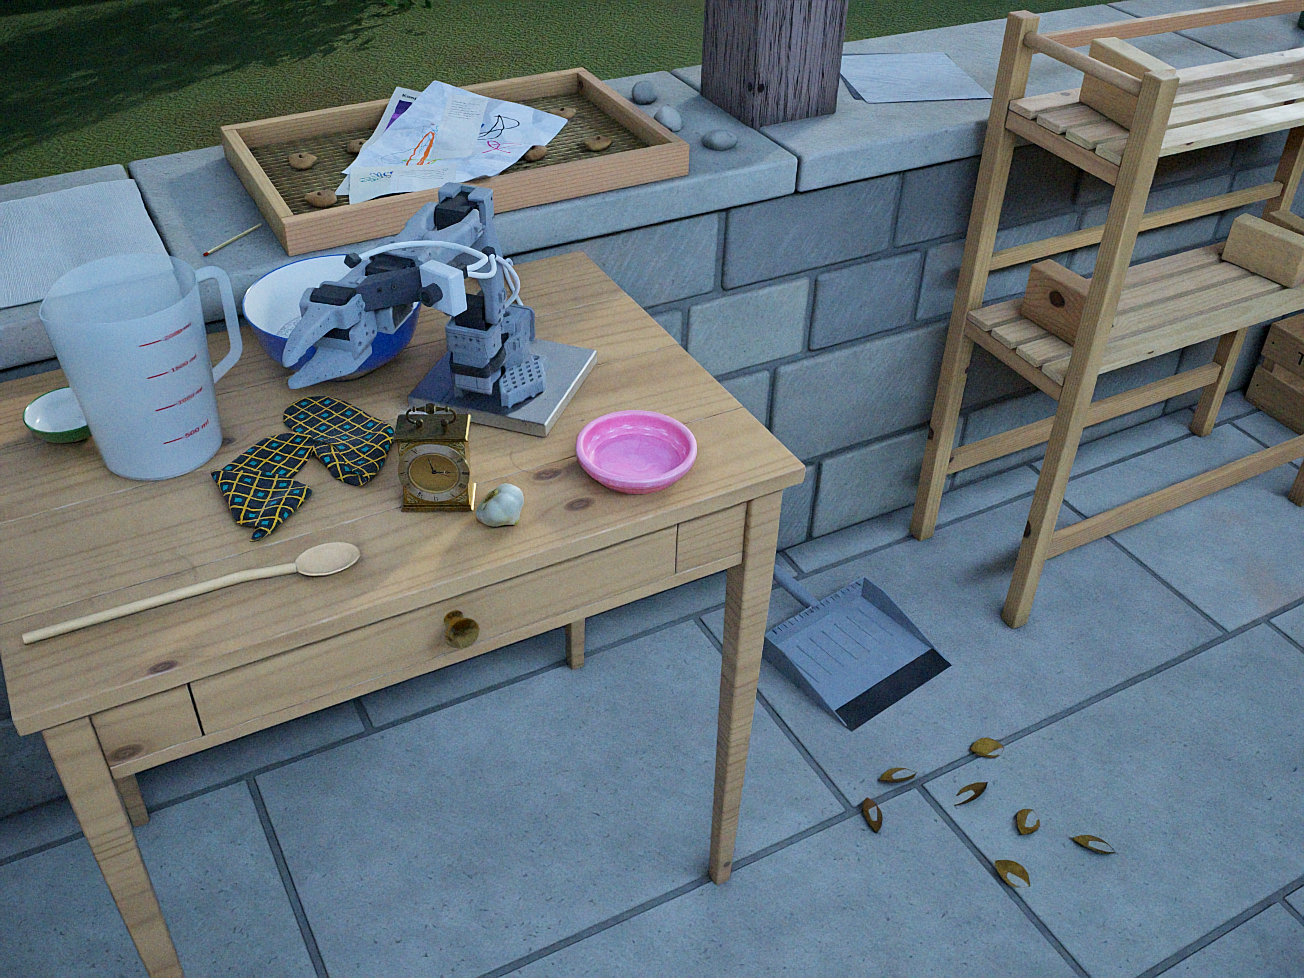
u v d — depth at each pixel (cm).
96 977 162.0
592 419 137.0
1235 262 222.8
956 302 208.4
